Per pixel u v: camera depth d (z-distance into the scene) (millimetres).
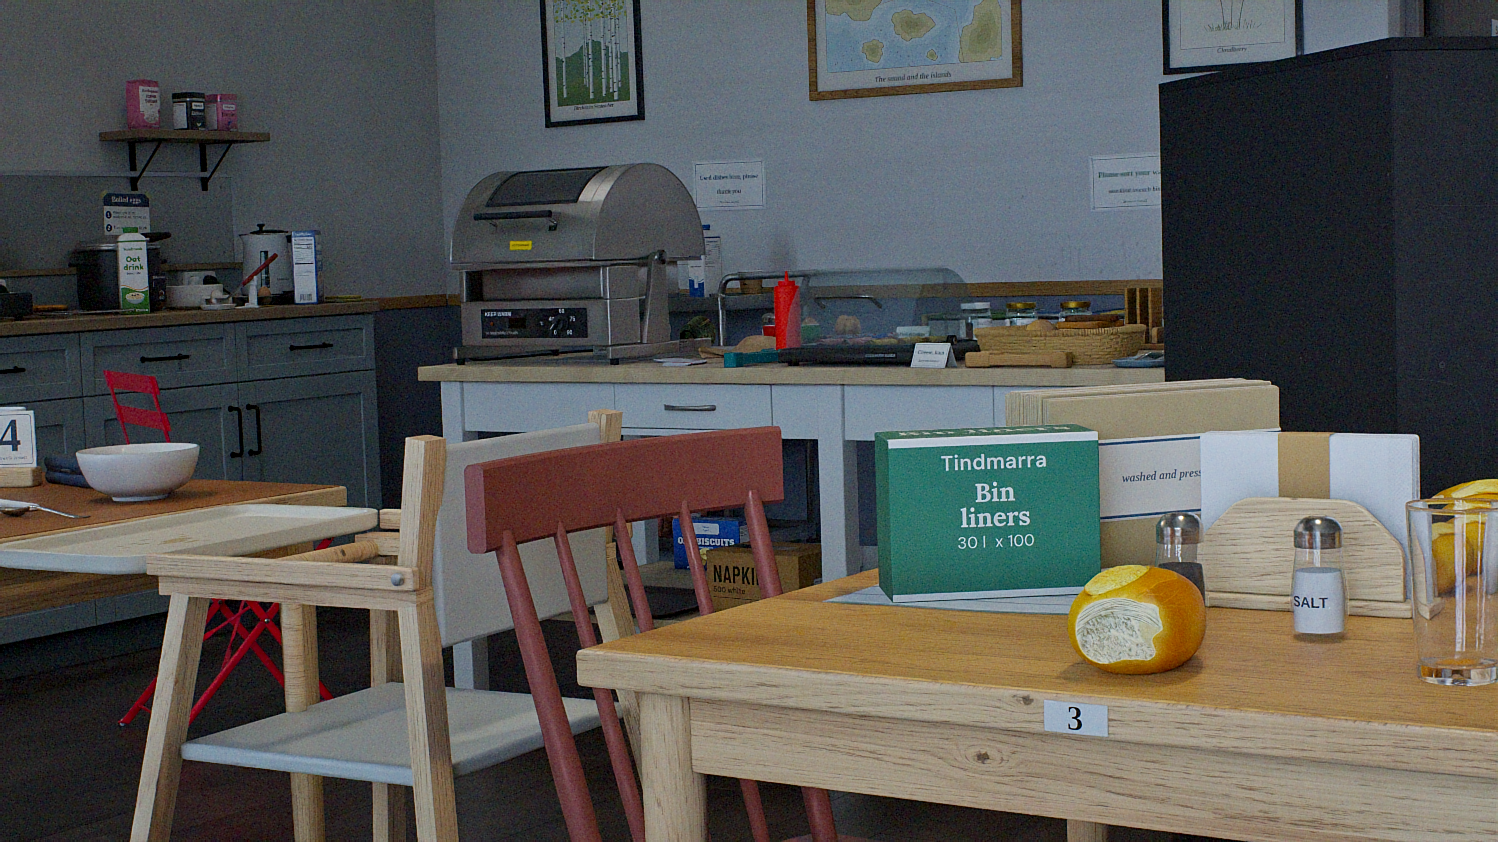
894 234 6657
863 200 6706
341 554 2399
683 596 4987
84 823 4091
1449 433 2625
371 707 2357
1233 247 3032
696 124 7019
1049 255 6380
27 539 2345
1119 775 1418
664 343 4914
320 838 2834
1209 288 3118
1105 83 6236
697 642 1614
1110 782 1422
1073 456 1754
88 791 4341
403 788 2559
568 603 2246
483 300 5043
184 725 2214
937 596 1755
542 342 4877
